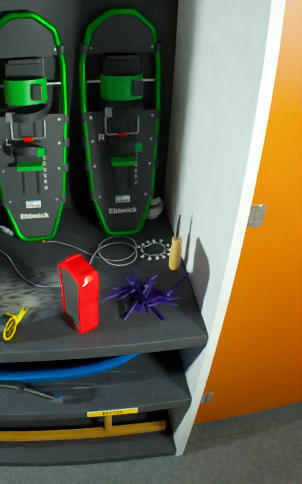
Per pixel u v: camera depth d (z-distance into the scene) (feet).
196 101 3.546
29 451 4.601
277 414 5.128
